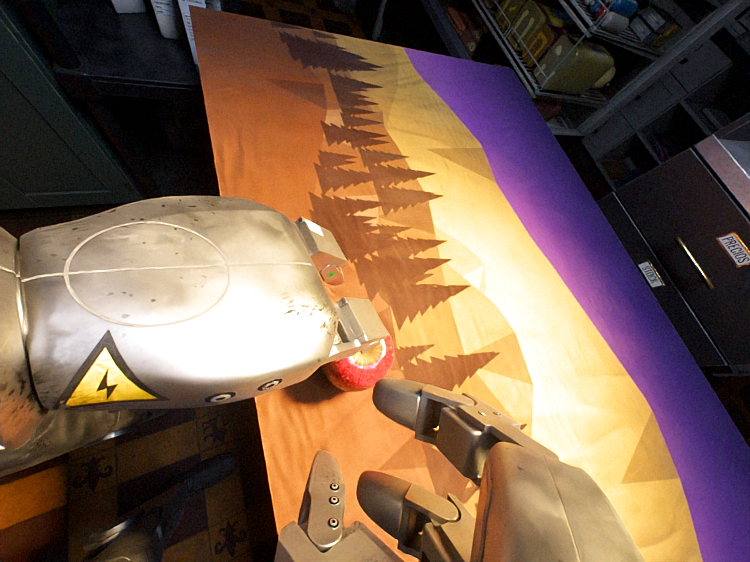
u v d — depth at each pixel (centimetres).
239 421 87.2
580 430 39.7
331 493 9.7
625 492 38.3
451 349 37.7
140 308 6.9
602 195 220.2
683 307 69.0
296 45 51.0
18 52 50.4
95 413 34.4
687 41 101.1
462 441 11.6
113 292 6.8
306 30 53.7
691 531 39.4
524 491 7.4
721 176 59.8
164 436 80.0
